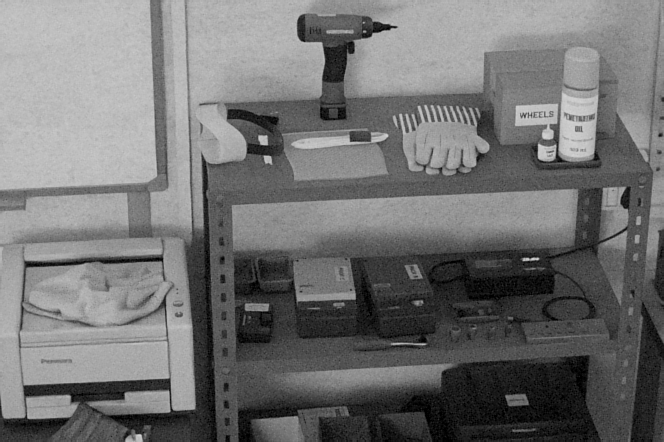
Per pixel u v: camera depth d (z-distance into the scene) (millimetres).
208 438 3989
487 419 3699
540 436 3704
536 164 3370
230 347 3433
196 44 3578
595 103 3334
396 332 3525
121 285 3524
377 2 3579
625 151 3436
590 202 3809
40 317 3442
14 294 3477
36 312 3447
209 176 3339
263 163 3386
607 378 4030
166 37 3565
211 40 3578
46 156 3635
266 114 3533
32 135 3611
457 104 3620
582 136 3350
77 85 3574
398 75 3653
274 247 3796
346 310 3503
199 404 3947
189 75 3606
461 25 3619
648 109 3745
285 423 3794
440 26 3615
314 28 3463
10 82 3556
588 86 3307
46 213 3706
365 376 3960
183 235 3741
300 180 3322
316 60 3620
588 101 3320
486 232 3833
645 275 3887
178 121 3627
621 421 3605
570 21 3639
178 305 3439
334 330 3521
